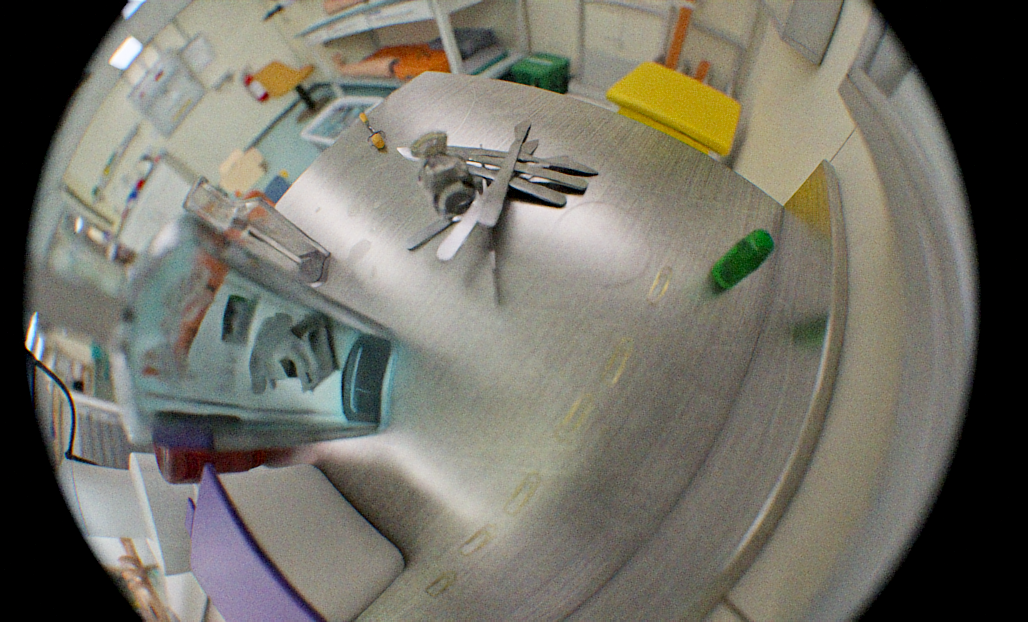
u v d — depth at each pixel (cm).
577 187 19.3
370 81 147.7
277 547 7.2
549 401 15.3
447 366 16.9
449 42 91.0
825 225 9.5
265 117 200.7
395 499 14.4
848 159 8.0
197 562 5.1
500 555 12.5
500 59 127.5
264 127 207.4
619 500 12.7
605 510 12.6
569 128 22.4
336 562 8.9
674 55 76.5
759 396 10.8
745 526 6.1
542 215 19.5
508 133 23.2
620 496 12.8
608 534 12.0
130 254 274.9
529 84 124.0
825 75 9.3
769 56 34.2
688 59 82.0
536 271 18.1
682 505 11.1
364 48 177.8
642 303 16.3
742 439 10.2
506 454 14.7
